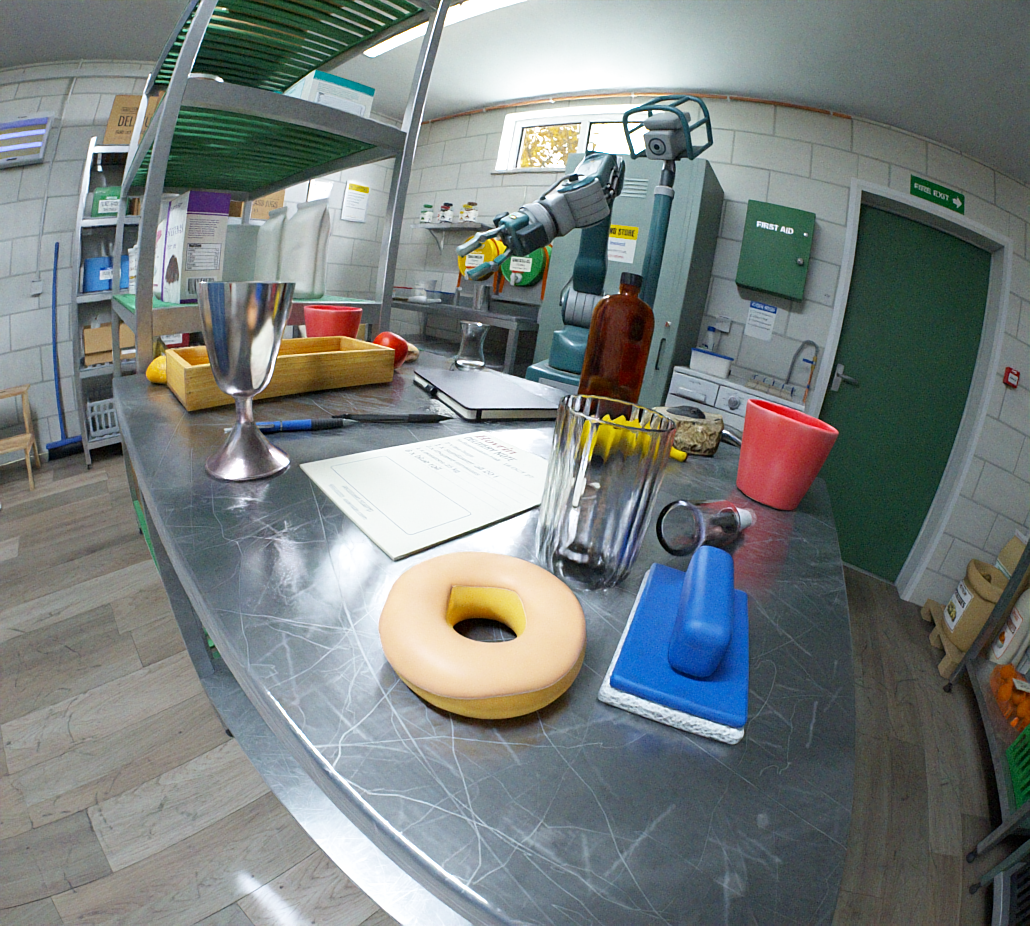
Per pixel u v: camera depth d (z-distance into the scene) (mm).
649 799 123
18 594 753
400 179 803
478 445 433
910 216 1452
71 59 675
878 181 1418
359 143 809
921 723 947
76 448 1672
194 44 329
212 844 492
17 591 759
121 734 609
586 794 125
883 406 1833
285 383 481
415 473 348
